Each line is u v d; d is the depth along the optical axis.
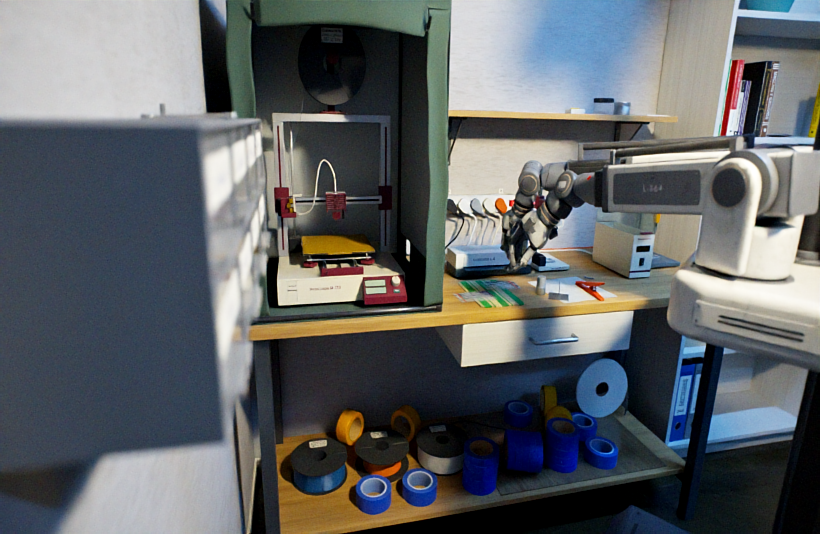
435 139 1.218
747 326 0.755
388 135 1.504
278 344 1.802
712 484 1.941
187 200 0.271
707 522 1.754
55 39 0.415
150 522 0.612
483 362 1.375
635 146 1.180
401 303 1.380
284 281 1.303
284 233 1.501
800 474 0.904
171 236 0.274
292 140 1.649
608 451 1.807
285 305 1.350
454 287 1.526
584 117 1.697
